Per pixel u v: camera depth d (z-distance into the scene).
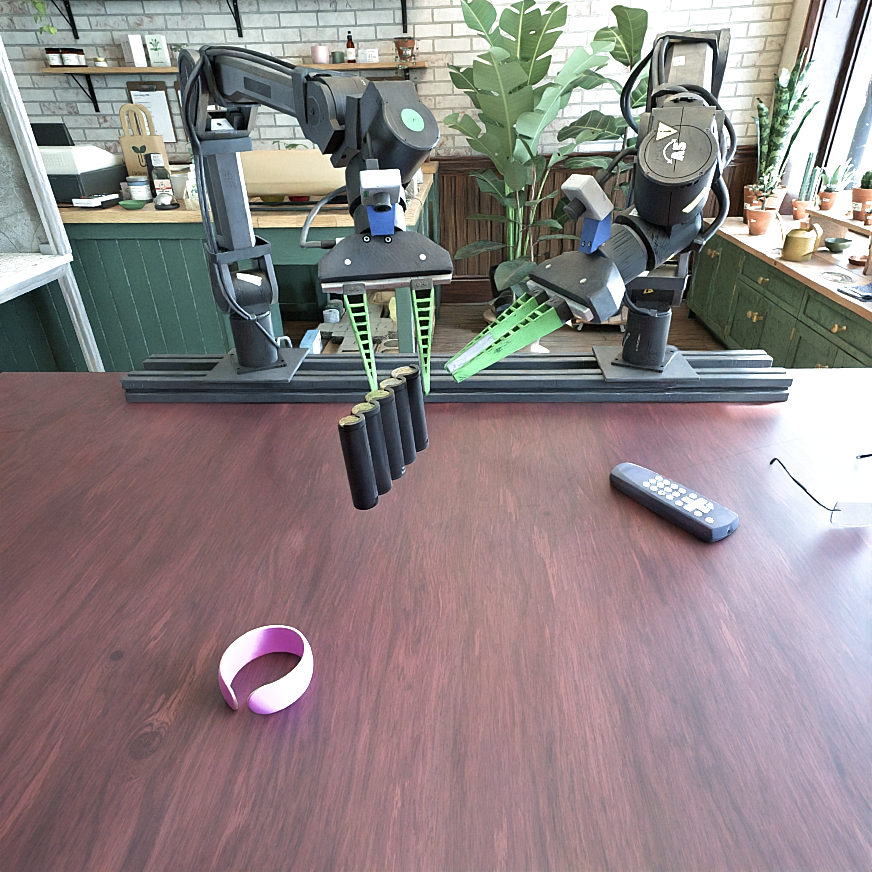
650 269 0.573
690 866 0.400
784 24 3.449
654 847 0.410
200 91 0.783
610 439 0.877
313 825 0.427
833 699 0.503
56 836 0.429
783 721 0.487
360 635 0.572
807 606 0.591
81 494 0.792
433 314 3.735
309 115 0.638
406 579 0.636
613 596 0.607
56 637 0.583
